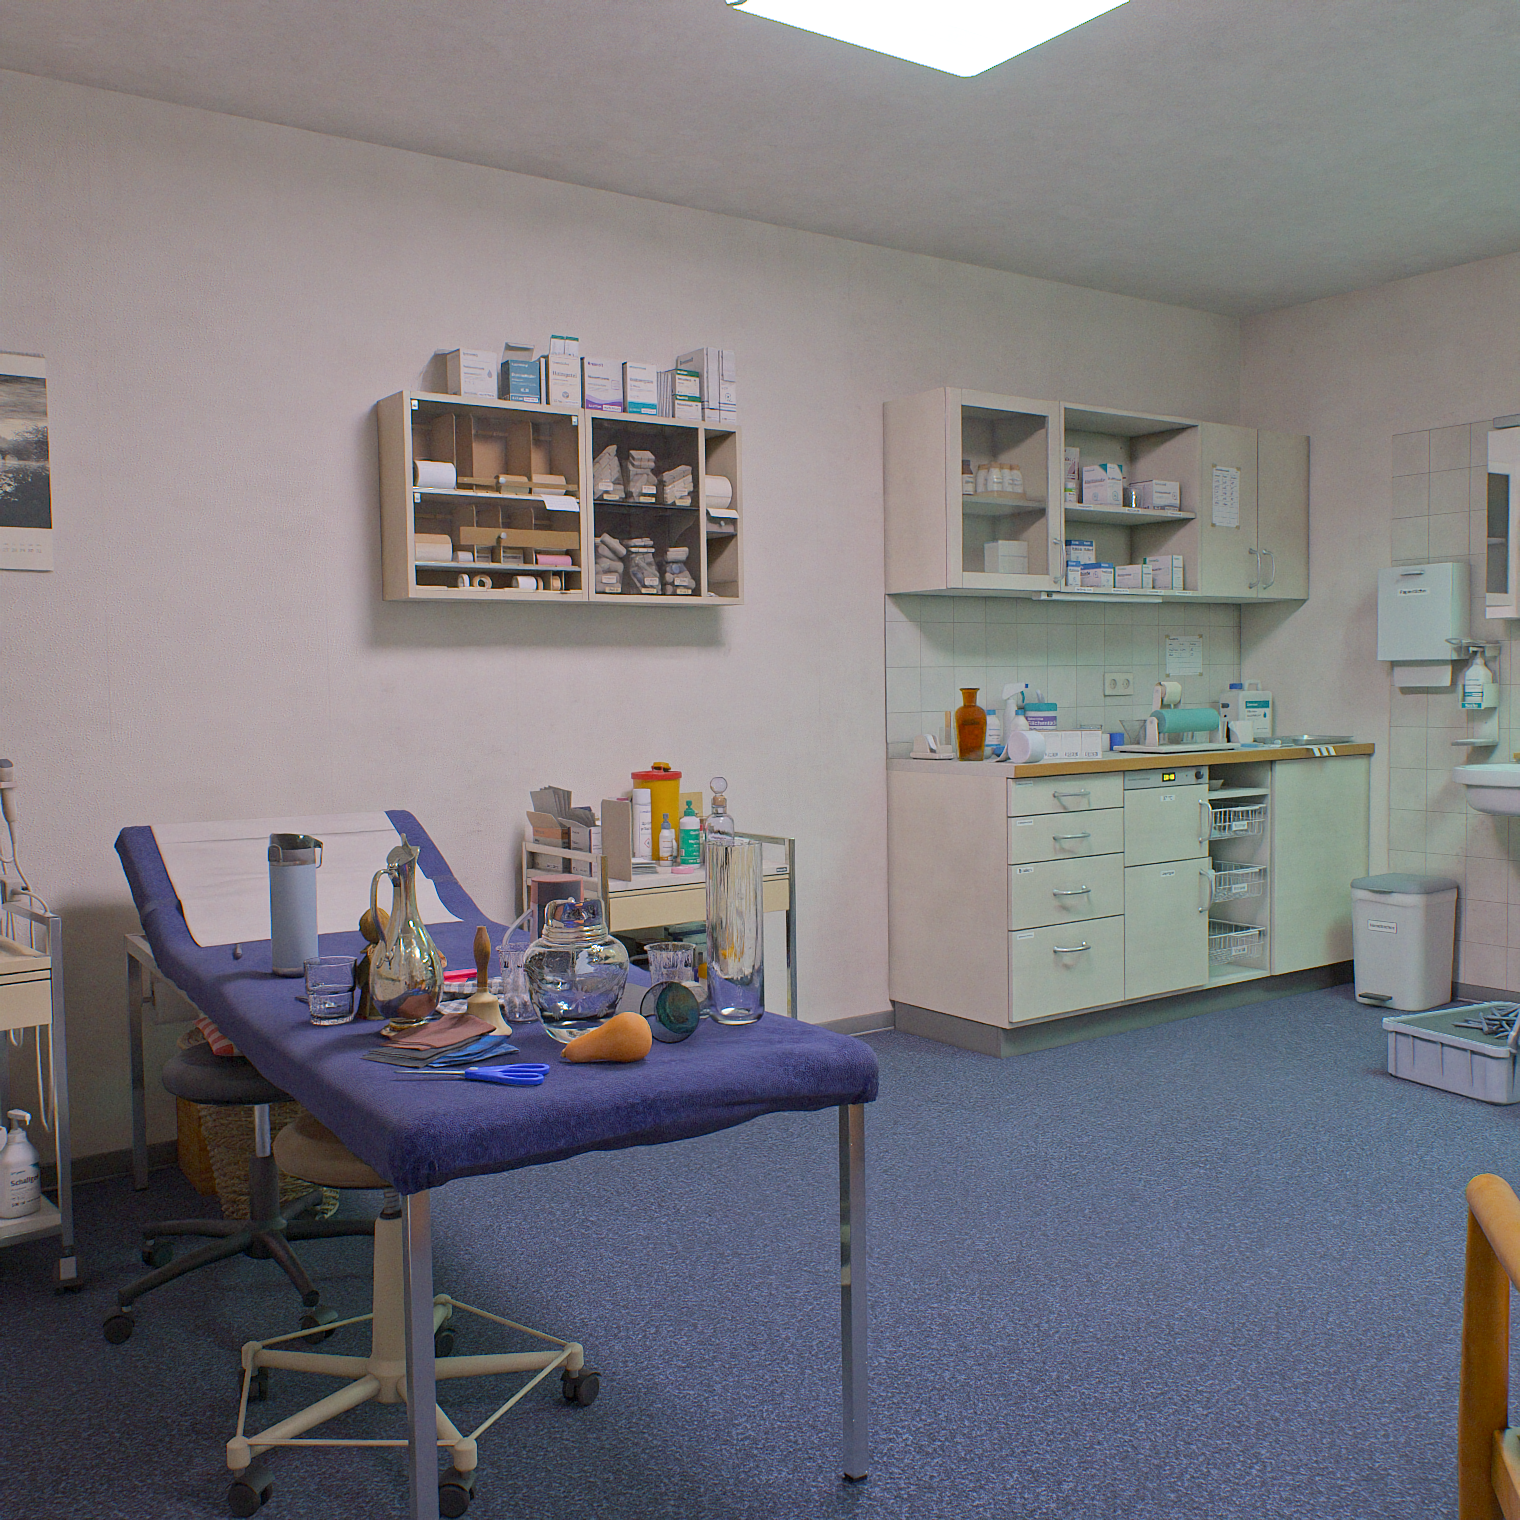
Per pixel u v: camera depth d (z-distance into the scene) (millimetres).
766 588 4658
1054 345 5350
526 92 3565
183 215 3620
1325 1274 2907
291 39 3254
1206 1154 3646
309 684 3839
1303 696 5787
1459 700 5269
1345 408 5587
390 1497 2158
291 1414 2410
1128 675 5614
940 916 4778
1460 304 5212
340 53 3330
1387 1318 2705
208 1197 3447
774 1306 2798
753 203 4418
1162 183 4294
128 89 3511
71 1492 2185
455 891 3467
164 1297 2882
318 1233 2928
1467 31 3305
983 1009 4636
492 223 4085
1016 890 4525
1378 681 5527
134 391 3570
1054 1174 3517
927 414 4723
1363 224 4717
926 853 4819
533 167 4082
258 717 3767
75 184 3480
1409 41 3353
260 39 3252
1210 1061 4523
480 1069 1968
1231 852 5394
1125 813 4797
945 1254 3038
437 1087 1927
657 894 3886
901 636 4973
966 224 4654
